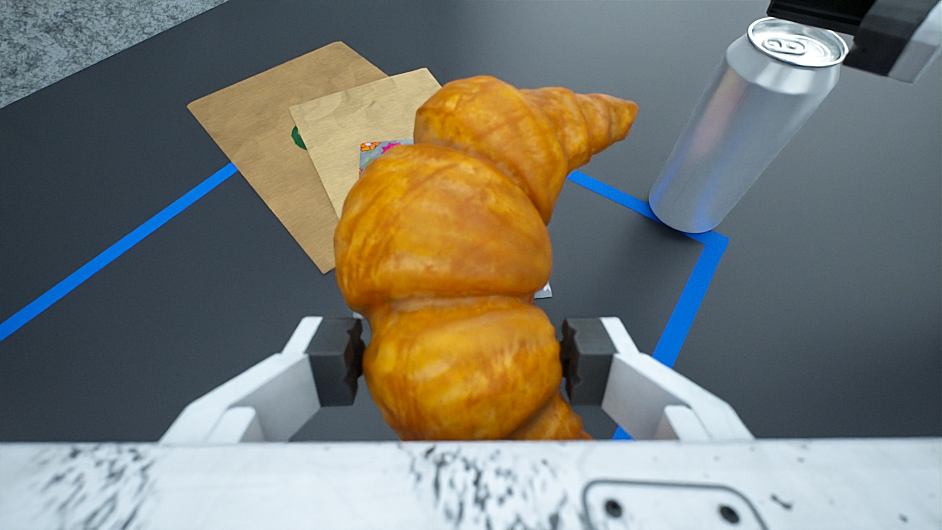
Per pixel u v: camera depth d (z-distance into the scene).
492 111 0.103
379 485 0.055
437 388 0.086
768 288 0.323
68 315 0.313
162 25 0.546
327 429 0.266
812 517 0.052
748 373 0.285
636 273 0.331
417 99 0.457
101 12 0.489
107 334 0.304
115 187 0.388
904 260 0.337
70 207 0.374
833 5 0.170
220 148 0.417
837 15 0.171
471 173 0.096
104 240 0.352
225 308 0.315
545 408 0.098
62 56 0.479
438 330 0.089
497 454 0.060
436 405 0.086
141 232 0.357
